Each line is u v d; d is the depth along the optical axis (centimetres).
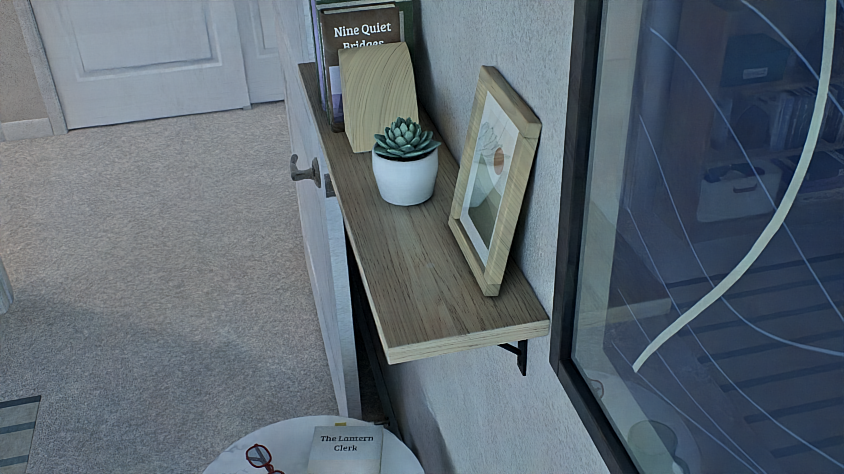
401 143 101.4
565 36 70.2
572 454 85.4
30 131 401.0
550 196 79.9
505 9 84.4
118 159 382.3
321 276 228.0
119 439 238.6
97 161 381.2
